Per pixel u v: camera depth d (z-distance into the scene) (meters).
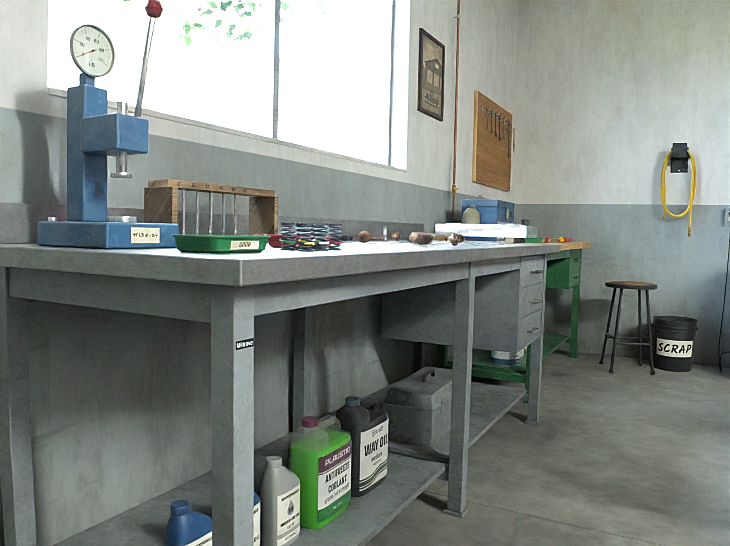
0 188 1.277
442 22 3.453
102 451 1.549
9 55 1.273
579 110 4.697
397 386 2.243
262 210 1.786
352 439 1.699
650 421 3.003
